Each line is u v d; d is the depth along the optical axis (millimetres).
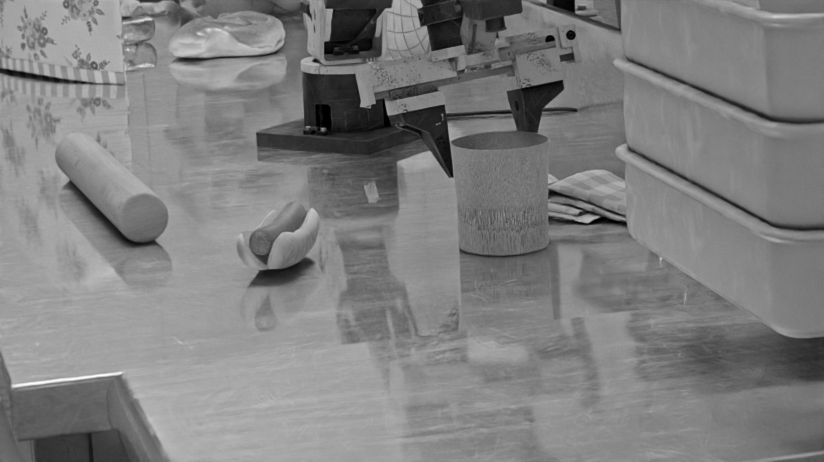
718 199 1317
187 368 1467
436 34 1769
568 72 2380
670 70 1379
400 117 1757
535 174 1738
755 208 1260
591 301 1599
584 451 1266
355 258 1760
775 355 1435
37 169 2185
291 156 2190
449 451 1276
